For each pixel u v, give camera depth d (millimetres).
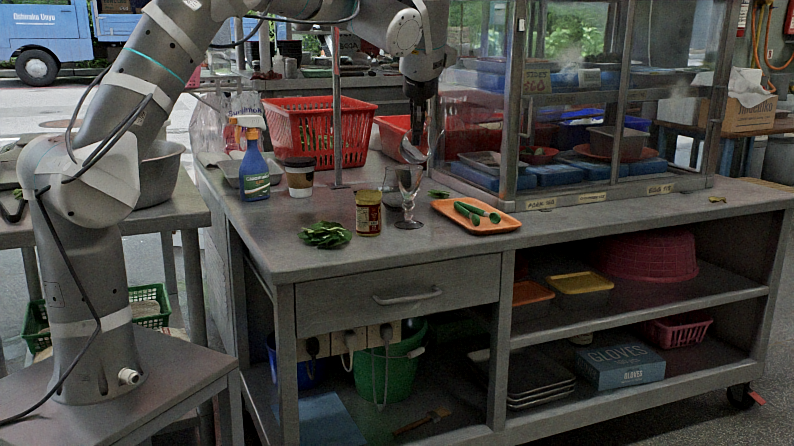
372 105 2119
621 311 1757
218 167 2121
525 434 1696
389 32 1309
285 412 1397
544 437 1912
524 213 1667
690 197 1822
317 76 3415
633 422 1987
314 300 1352
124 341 1126
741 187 1930
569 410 1741
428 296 1410
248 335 1908
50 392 1022
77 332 1070
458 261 1467
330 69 3490
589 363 1859
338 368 1938
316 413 1720
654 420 1998
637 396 1826
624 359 1879
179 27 1012
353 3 1363
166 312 2083
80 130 984
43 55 10535
